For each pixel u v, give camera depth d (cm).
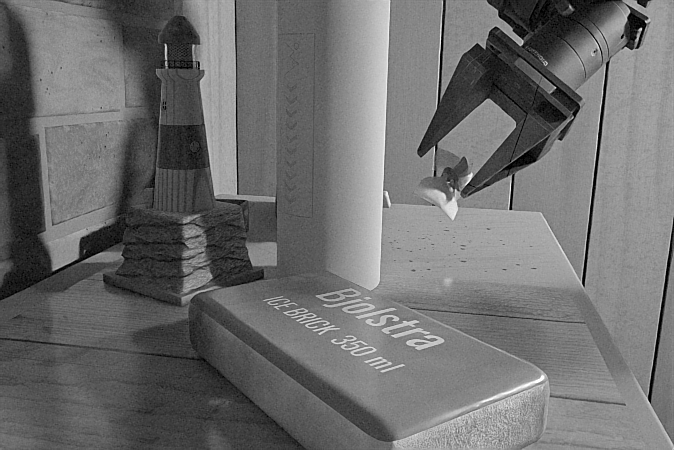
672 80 77.2
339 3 38.5
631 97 78.5
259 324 29.1
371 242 43.2
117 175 58.7
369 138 41.3
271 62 86.0
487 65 54.4
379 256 44.8
